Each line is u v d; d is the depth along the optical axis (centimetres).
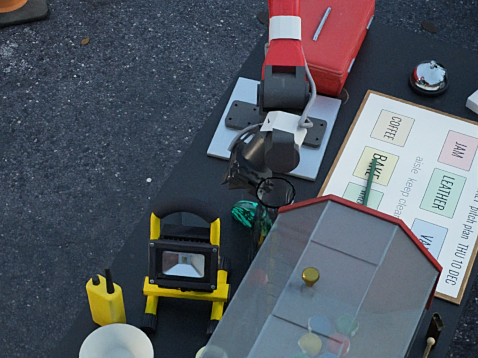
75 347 166.7
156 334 168.1
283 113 157.5
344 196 185.6
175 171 190.6
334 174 188.9
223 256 178.1
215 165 191.4
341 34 202.3
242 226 182.2
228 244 179.7
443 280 173.6
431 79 200.0
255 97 201.2
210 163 191.8
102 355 165.0
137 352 164.6
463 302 171.5
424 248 143.6
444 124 196.7
